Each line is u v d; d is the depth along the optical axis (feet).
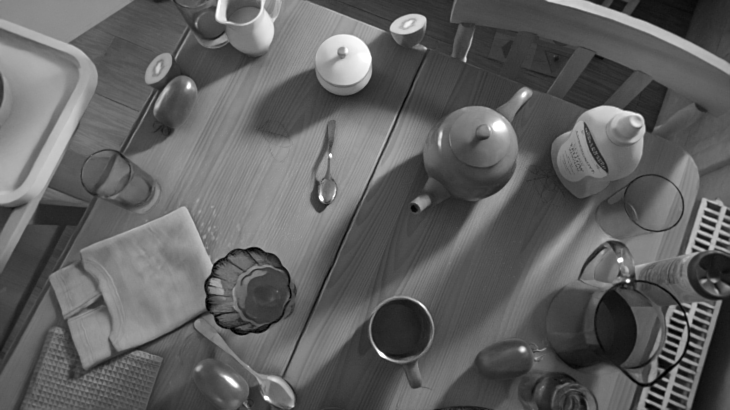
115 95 5.396
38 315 2.518
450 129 2.300
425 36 5.492
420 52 2.776
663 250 2.551
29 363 2.473
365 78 2.580
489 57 5.396
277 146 2.678
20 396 2.443
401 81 2.743
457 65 2.758
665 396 2.504
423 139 2.677
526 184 2.624
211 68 2.770
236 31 2.529
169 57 2.654
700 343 2.566
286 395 2.424
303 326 2.499
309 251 2.566
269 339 2.482
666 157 2.646
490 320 2.491
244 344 2.479
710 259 1.871
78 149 5.281
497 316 2.494
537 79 5.379
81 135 5.311
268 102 2.728
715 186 3.281
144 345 2.484
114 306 2.490
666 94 5.273
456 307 2.504
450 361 2.454
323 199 2.609
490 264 2.545
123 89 5.408
